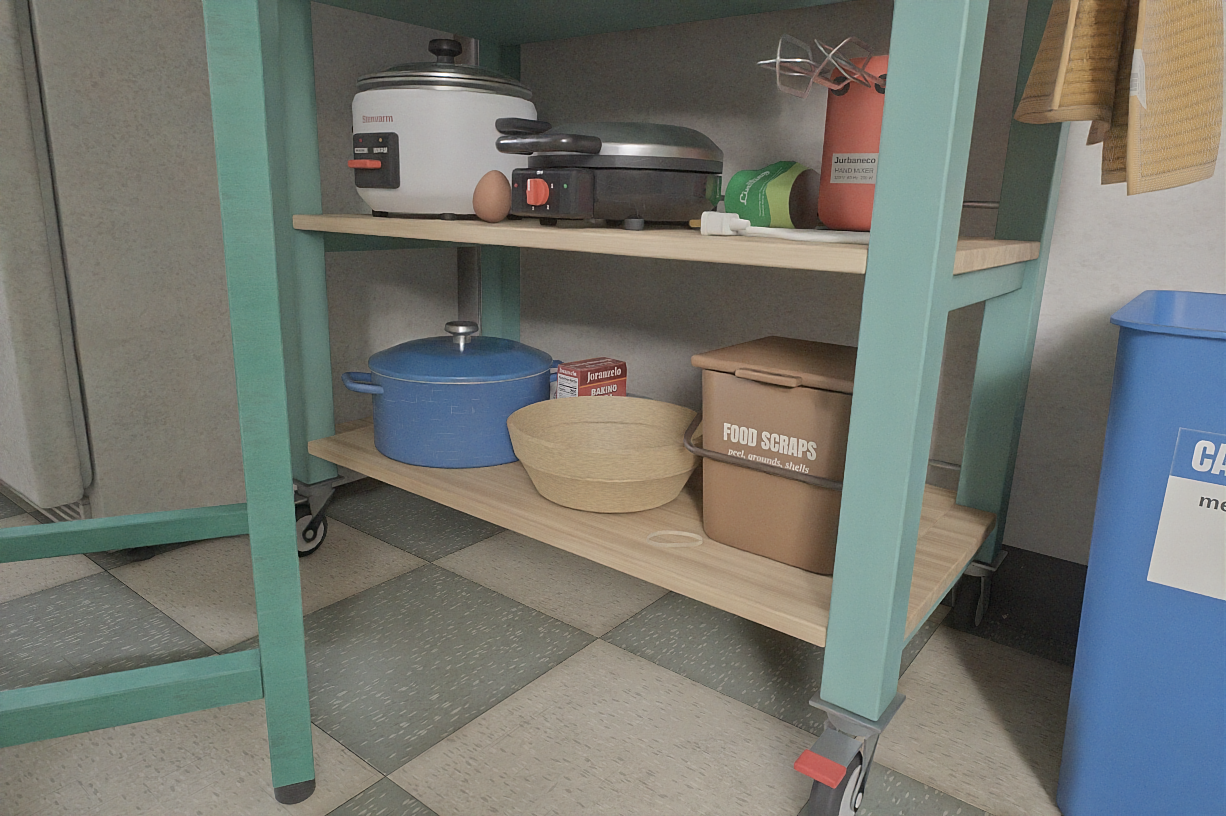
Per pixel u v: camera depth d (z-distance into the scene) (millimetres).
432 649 905
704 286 1185
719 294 1172
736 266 1146
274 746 649
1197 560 566
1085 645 636
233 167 539
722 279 1164
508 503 877
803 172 828
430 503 1333
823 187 795
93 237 971
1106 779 638
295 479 1109
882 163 541
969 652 929
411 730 767
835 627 627
